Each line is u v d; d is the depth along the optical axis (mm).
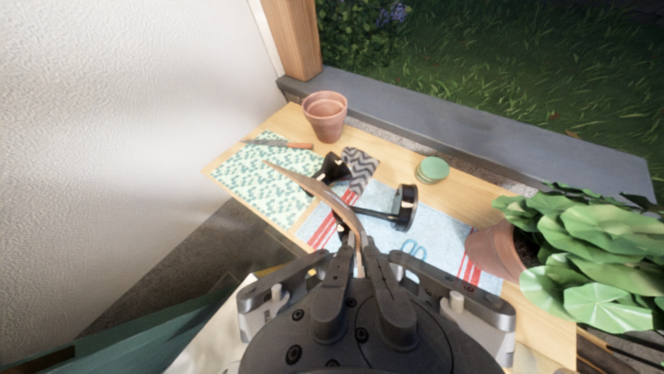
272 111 696
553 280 184
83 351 259
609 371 688
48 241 371
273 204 447
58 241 383
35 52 256
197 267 827
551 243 182
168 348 569
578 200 229
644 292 146
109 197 416
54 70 275
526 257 249
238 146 566
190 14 366
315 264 93
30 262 365
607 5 2975
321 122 431
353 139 562
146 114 392
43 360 228
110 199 420
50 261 390
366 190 457
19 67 252
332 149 543
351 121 600
